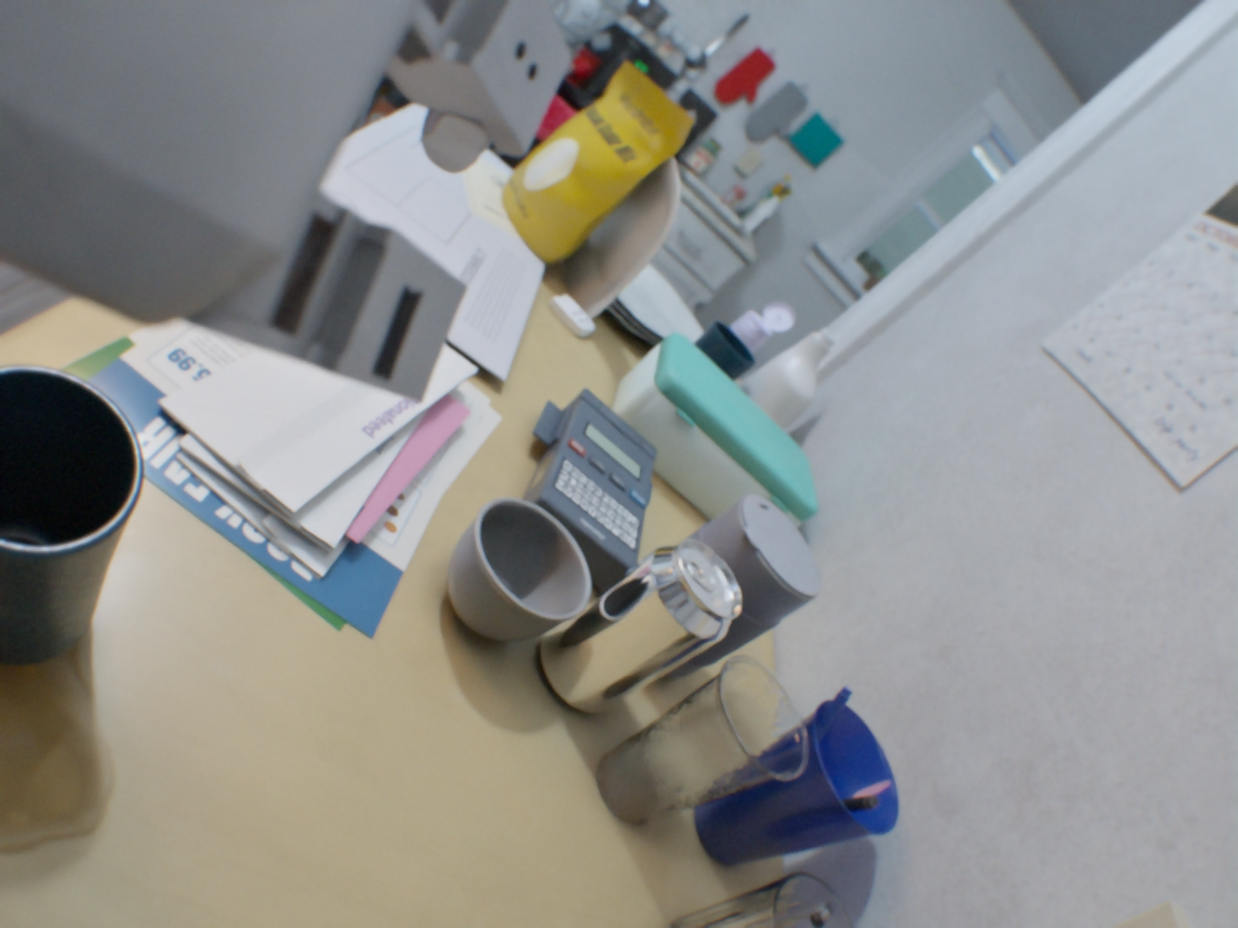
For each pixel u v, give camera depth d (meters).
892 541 0.647
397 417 0.445
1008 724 0.412
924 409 0.746
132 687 0.245
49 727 0.207
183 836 0.223
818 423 0.934
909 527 0.639
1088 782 0.336
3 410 0.186
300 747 0.288
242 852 0.237
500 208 0.841
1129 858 0.283
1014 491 0.550
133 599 0.268
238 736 0.269
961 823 0.389
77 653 0.233
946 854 0.381
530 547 0.446
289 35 0.066
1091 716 0.363
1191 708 0.308
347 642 0.344
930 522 0.618
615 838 0.385
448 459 0.497
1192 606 0.346
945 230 0.949
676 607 0.374
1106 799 0.319
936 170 2.650
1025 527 0.514
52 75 0.050
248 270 0.076
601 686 0.408
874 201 2.769
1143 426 0.459
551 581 0.442
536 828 0.352
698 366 0.735
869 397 0.866
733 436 0.687
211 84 0.062
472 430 0.541
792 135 2.655
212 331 0.082
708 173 2.823
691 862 0.413
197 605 0.292
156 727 0.243
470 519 0.477
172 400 0.337
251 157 0.069
